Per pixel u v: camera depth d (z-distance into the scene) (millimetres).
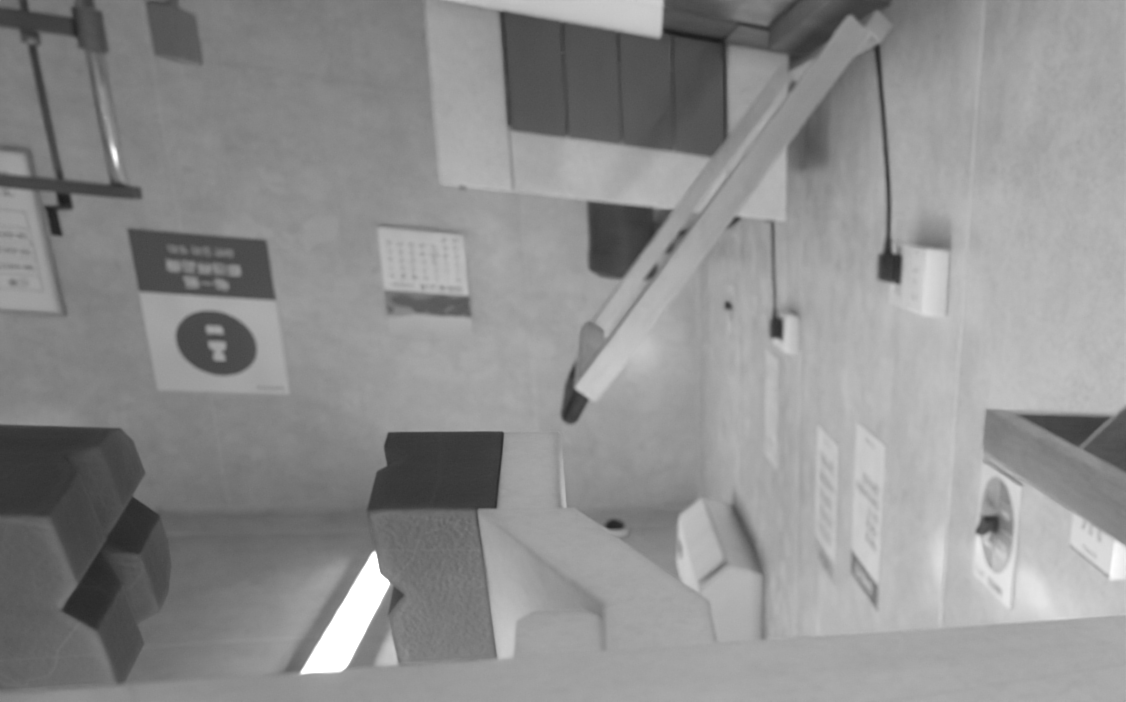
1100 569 612
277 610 3280
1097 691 68
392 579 87
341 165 3882
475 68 1664
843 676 64
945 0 1291
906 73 1463
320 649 2940
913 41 1425
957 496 1330
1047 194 1028
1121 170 883
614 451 4638
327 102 3801
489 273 4200
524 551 82
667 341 4571
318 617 3263
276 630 3140
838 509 2018
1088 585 980
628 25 1762
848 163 1817
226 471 4062
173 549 3676
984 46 1171
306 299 3978
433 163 3997
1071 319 989
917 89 1417
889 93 1551
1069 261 987
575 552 82
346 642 3020
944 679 66
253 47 3664
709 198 1872
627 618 76
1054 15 994
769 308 2720
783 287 2503
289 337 3997
